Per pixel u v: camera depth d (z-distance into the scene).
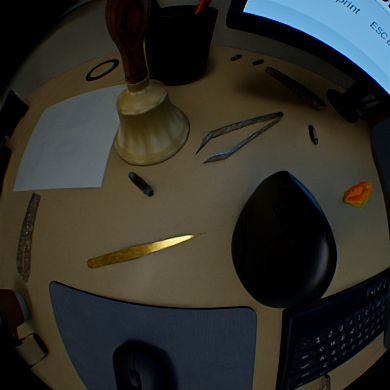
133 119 0.093
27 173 0.080
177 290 0.121
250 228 0.128
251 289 0.123
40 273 0.075
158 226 0.128
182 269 0.126
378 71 0.084
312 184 0.177
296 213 0.092
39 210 0.088
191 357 0.105
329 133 0.210
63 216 0.100
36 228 0.083
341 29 0.055
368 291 0.153
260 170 0.163
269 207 0.110
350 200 0.189
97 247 0.108
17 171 0.070
